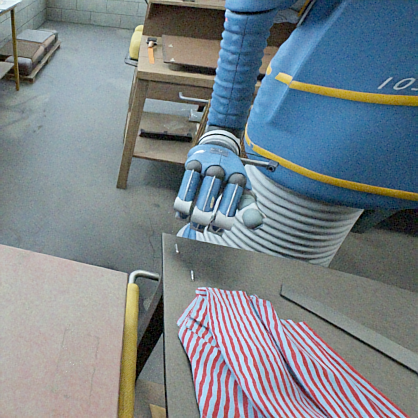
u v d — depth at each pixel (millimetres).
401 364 485
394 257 1675
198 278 552
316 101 842
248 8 530
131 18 4903
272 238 1058
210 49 1625
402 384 471
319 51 793
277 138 936
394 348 495
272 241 1059
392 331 517
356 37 756
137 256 1573
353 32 754
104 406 348
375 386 461
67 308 434
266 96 937
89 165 2144
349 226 1012
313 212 971
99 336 406
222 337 453
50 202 1844
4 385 359
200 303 503
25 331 407
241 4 535
